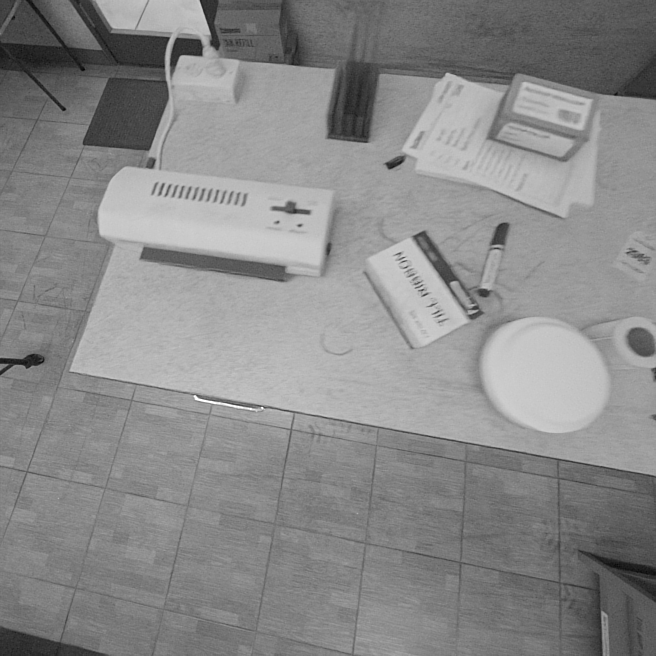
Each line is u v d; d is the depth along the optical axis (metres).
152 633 1.088
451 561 1.109
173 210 0.393
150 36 1.593
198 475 1.211
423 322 0.366
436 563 1.110
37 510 1.201
